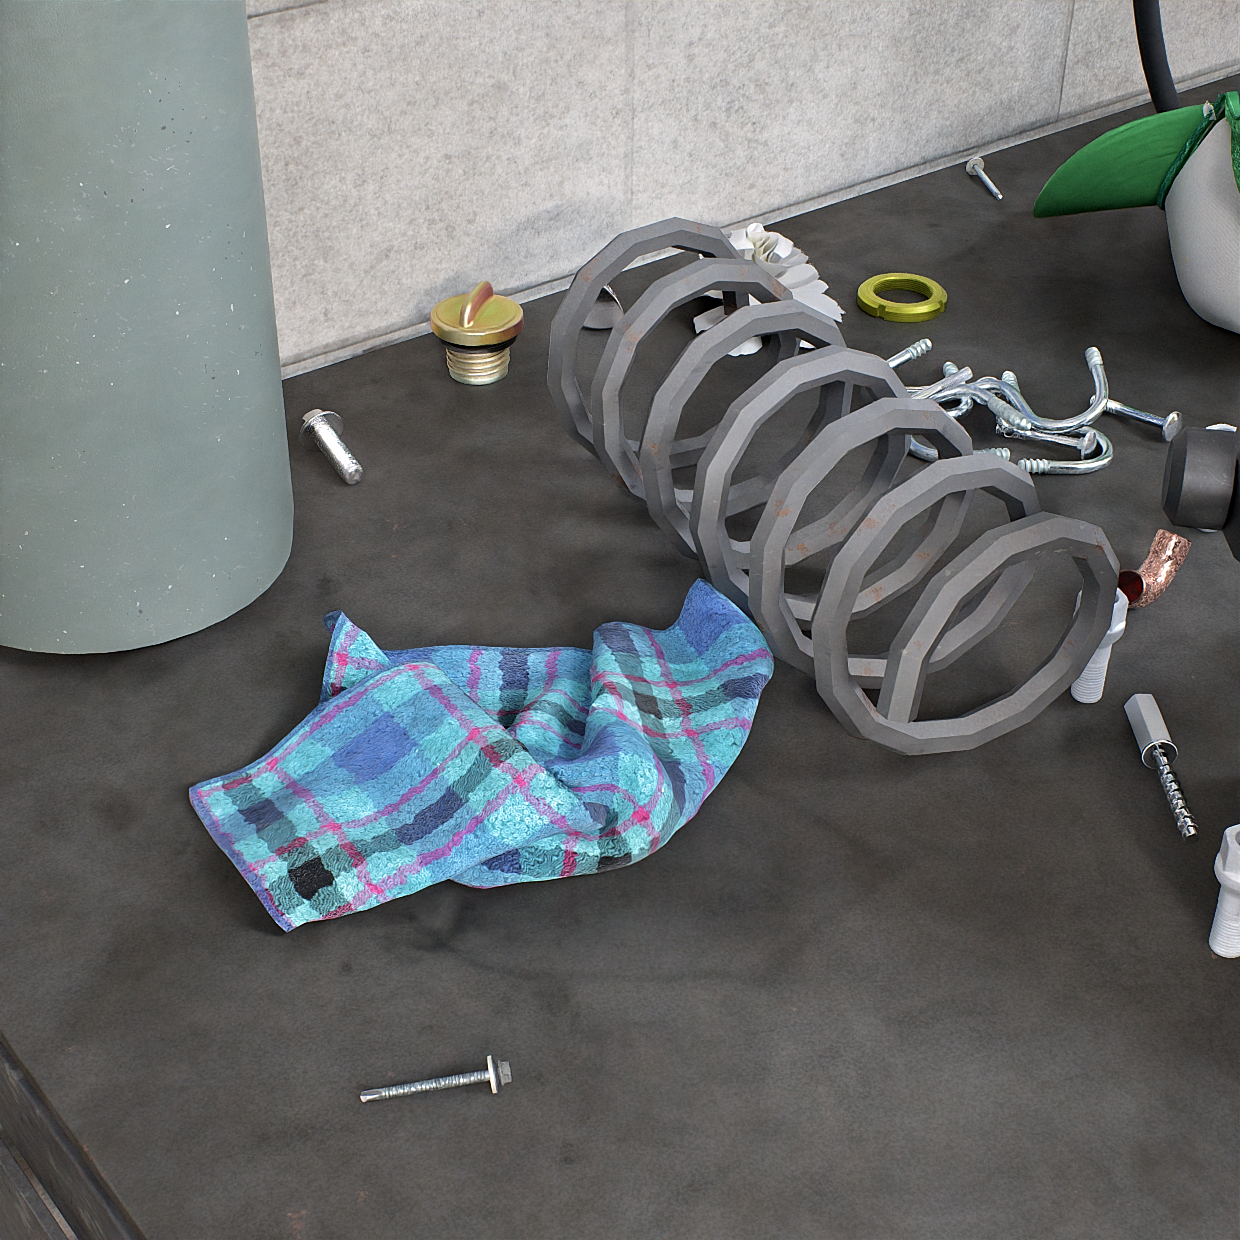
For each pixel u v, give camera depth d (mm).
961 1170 672
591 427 1017
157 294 811
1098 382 1077
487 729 792
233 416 870
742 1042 719
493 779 769
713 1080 704
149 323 815
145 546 868
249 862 770
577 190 1233
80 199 775
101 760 849
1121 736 869
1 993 735
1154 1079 706
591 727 816
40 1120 755
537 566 976
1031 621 941
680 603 951
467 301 1104
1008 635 932
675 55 1232
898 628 935
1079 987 743
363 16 1083
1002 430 1072
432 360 1156
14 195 767
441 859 760
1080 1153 678
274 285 1127
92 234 784
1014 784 841
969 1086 702
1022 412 1080
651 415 913
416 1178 667
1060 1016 731
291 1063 708
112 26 747
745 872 794
